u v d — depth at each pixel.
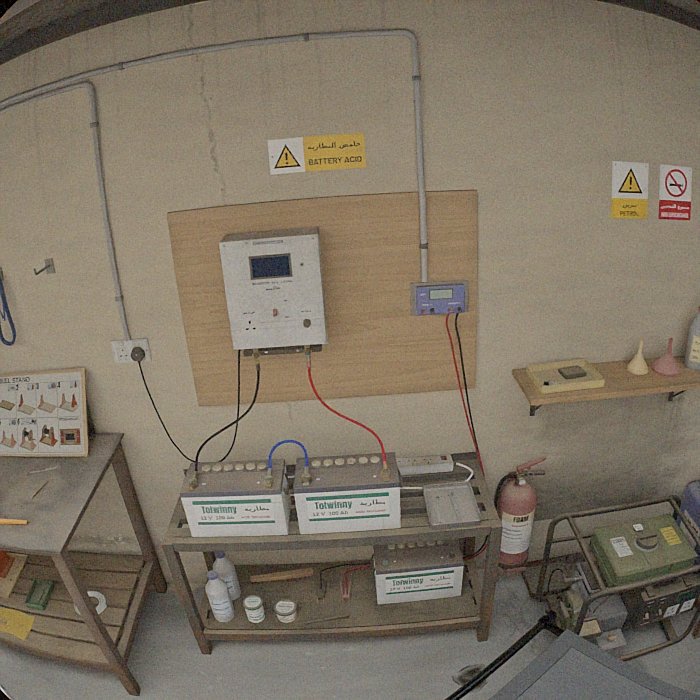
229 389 2.048
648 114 1.698
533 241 1.881
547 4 1.552
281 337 1.846
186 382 2.052
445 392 2.098
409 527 1.867
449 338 1.968
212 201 1.798
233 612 2.091
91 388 2.052
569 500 2.328
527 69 1.648
